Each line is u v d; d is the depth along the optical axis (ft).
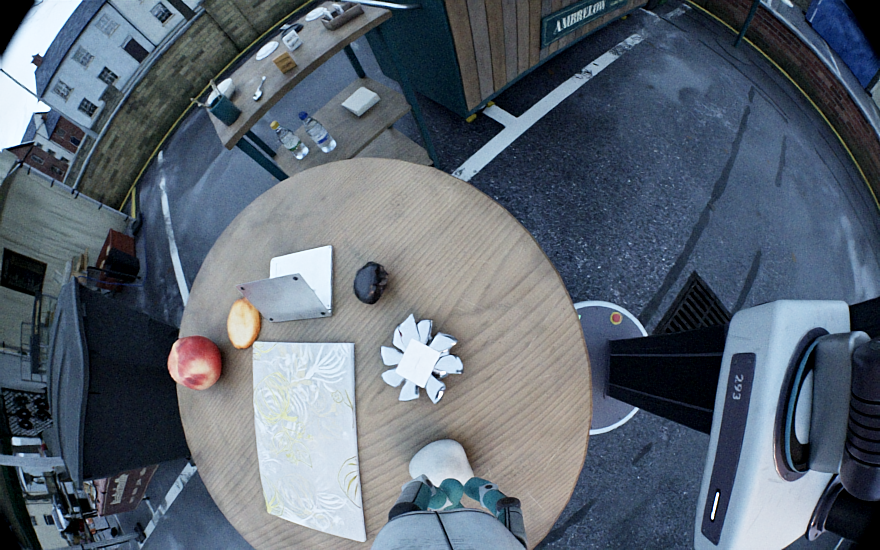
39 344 2.120
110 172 7.310
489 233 1.087
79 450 1.079
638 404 2.205
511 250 1.057
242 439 1.112
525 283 1.021
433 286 1.086
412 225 1.158
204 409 1.195
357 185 1.261
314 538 0.941
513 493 0.863
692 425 1.333
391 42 2.460
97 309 1.988
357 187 1.258
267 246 1.301
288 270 1.215
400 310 1.091
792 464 0.280
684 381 1.538
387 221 1.185
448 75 3.830
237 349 1.216
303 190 1.328
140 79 5.882
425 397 1.003
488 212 1.107
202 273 1.388
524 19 3.346
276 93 2.056
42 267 3.989
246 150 2.314
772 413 0.374
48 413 4.958
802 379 0.355
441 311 1.060
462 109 4.439
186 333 1.330
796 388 0.337
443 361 0.929
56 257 4.647
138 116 7.011
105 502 2.827
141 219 7.582
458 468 0.793
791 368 0.375
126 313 2.568
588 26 4.328
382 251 1.159
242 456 1.093
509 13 3.099
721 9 4.150
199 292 1.363
